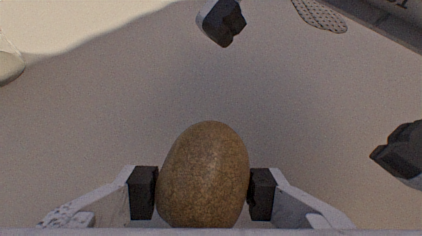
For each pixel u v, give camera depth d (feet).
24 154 0.634
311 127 0.845
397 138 0.243
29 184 0.589
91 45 0.940
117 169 0.646
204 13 0.325
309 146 0.791
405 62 1.213
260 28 1.208
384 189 0.732
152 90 0.842
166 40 1.032
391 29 0.291
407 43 0.282
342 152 0.796
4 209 0.548
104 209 0.244
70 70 0.842
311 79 1.014
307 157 0.763
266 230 0.172
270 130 0.809
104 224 0.247
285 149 0.770
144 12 1.141
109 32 1.007
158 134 0.734
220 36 0.331
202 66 0.961
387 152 0.223
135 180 0.278
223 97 0.872
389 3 0.281
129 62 0.912
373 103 0.977
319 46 1.186
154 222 0.578
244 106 0.860
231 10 0.309
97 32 0.995
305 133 0.824
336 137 0.833
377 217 0.672
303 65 1.067
